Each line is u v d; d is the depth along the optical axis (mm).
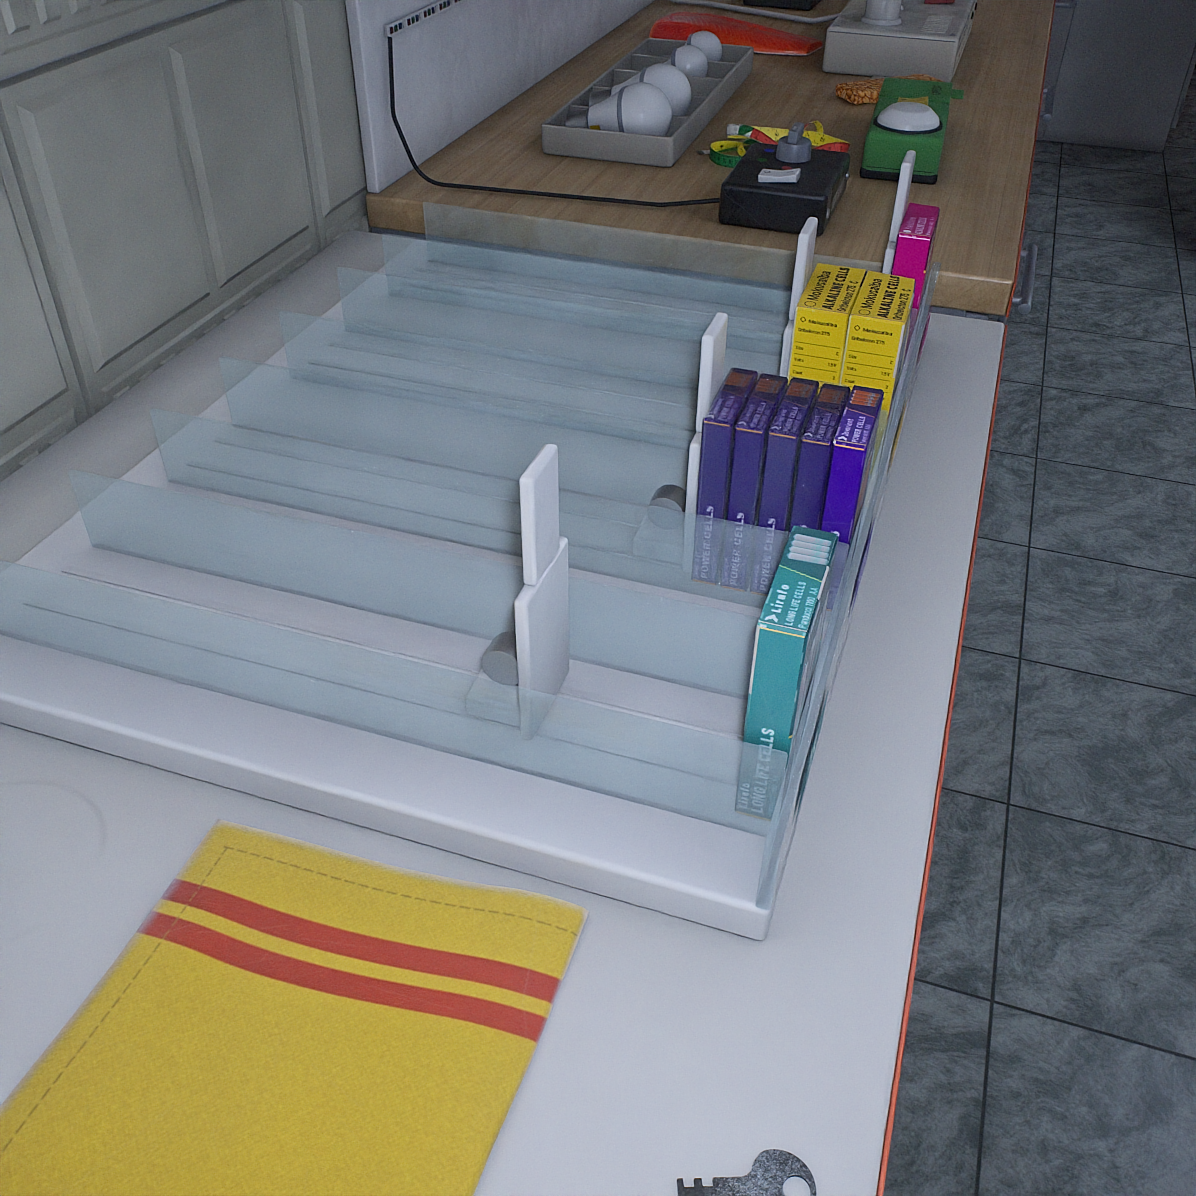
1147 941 1471
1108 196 3639
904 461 713
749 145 1140
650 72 1133
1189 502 2269
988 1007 1396
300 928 436
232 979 419
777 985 425
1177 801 1657
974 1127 1279
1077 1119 1287
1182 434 2476
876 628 586
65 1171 364
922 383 794
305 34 890
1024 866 1564
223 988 416
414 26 1021
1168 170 3841
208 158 811
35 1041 405
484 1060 396
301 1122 378
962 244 940
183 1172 365
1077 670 1877
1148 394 2616
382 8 964
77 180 699
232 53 812
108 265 739
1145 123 3954
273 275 921
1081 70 3923
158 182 767
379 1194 360
